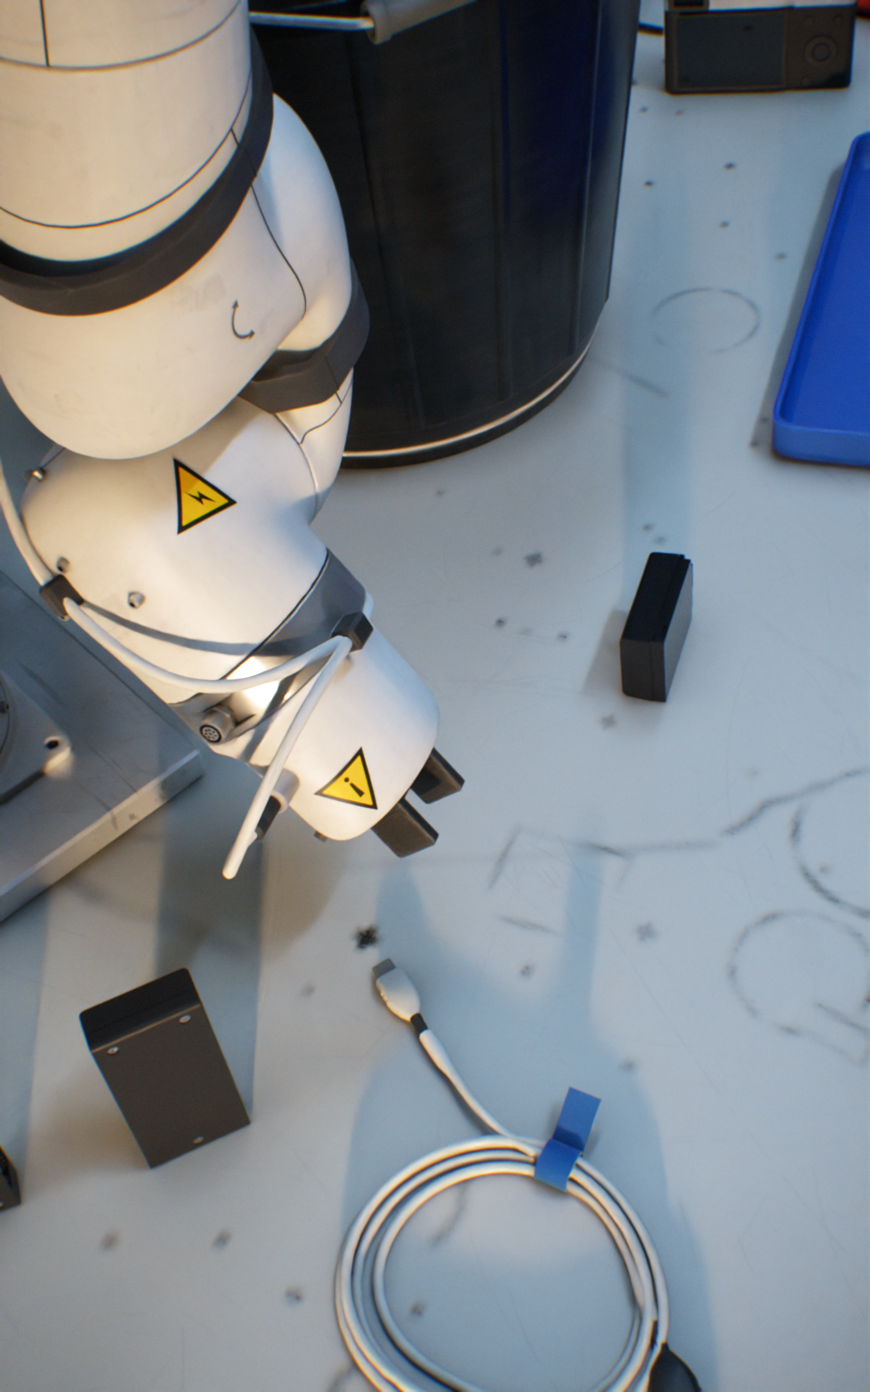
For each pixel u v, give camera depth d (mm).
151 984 564
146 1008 558
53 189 427
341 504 840
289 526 564
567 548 799
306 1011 647
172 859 705
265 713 559
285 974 659
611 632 759
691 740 712
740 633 749
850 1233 564
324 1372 555
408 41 655
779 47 1021
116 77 404
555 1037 626
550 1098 610
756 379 864
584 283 821
